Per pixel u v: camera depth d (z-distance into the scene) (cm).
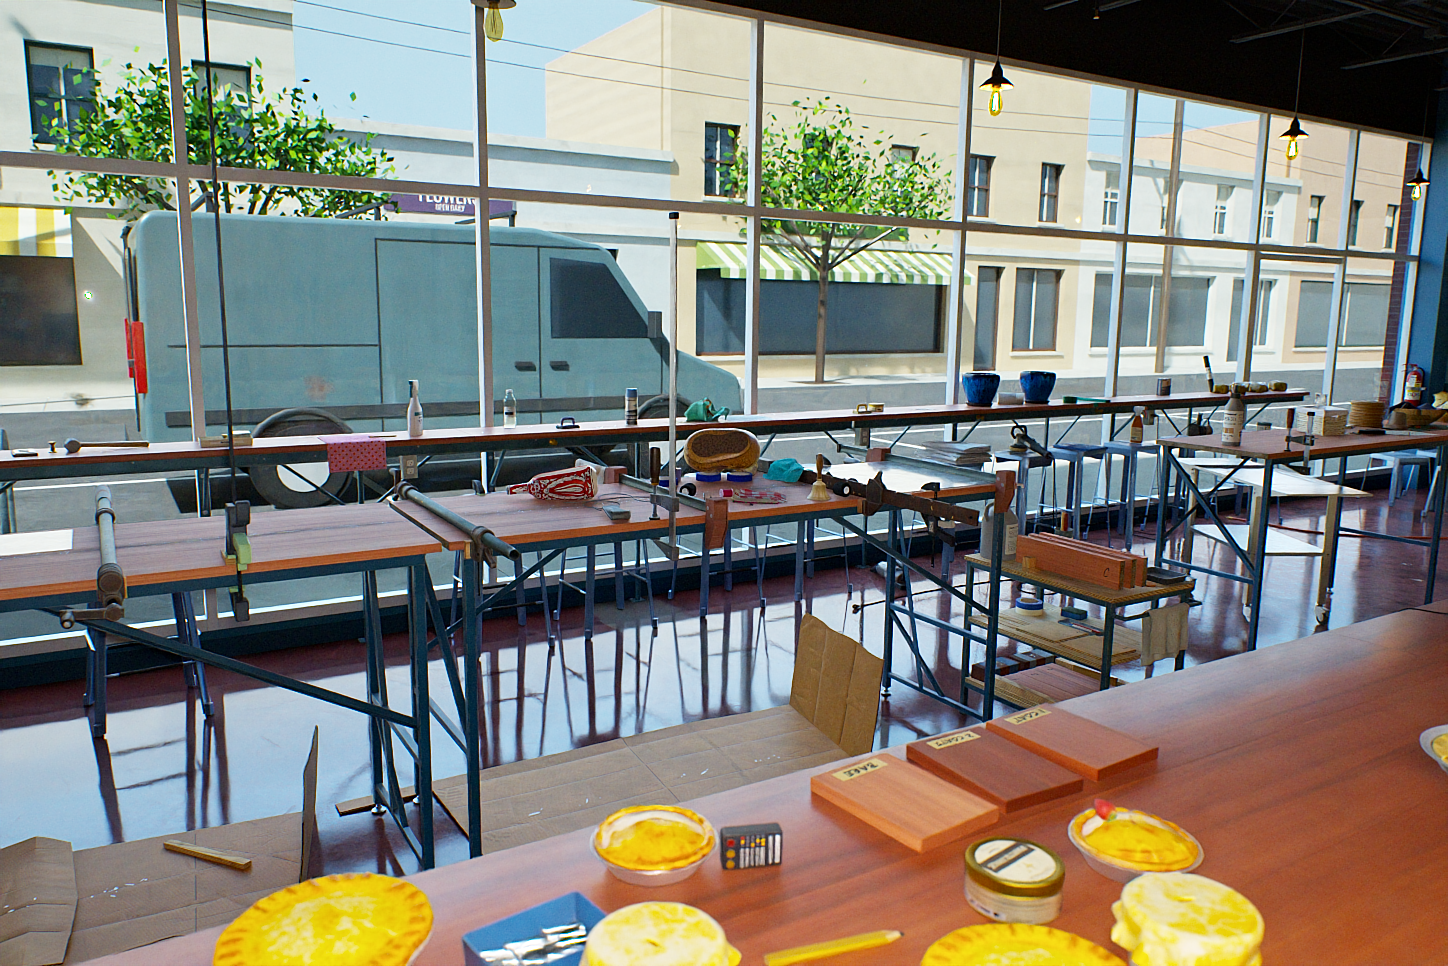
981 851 114.1
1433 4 837.3
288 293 850.8
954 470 419.9
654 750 406.1
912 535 735.2
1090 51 757.1
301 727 426.3
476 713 302.2
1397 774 145.6
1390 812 134.4
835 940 104.2
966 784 138.2
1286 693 176.2
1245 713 167.1
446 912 109.4
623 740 414.3
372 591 339.6
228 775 382.3
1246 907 98.7
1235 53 842.5
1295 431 594.8
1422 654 197.6
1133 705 169.9
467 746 304.0
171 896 302.8
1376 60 836.3
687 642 541.2
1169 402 805.2
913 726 436.1
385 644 531.3
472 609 297.0
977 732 153.3
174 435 822.3
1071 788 137.7
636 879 114.1
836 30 642.3
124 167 459.5
